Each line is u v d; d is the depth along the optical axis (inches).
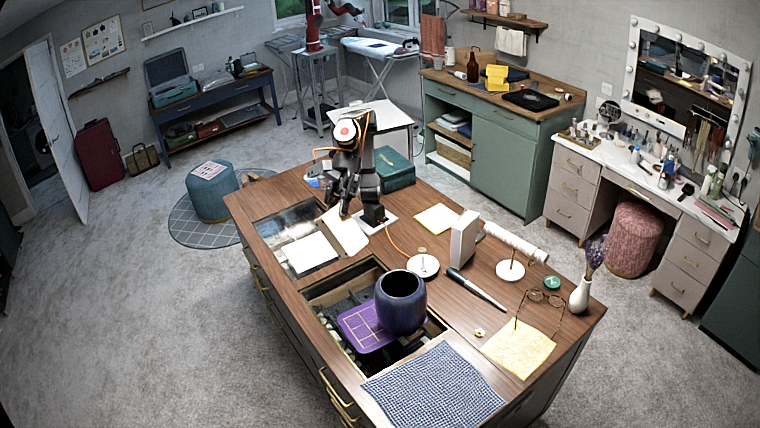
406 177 68.83
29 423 53.90
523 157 102.92
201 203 117.51
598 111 101.59
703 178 75.39
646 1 72.65
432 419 36.20
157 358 80.26
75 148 139.27
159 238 118.68
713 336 70.66
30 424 53.80
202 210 119.44
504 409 37.28
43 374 68.90
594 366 73.89
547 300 47.66
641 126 90.97
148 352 81.46
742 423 48.83
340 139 40.08
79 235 122.09
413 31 165.74
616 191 100.85
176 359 80.58
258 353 83.32
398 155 71.73
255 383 76.69
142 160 155.32
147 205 135.64
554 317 45.33
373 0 173.86
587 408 65.94
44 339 79.28
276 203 68.52
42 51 101.35
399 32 167.41
